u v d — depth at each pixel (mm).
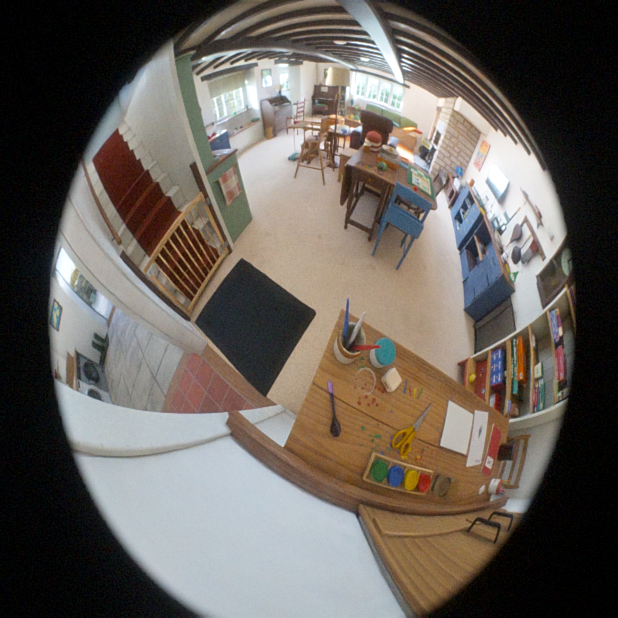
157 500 59
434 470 351
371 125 1792
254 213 2034
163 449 124
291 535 145
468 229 1597
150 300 701
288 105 2708
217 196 1308
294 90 3288
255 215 2017
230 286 1630
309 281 1647
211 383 1293
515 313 754
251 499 182
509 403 476
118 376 1162
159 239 1151
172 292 1358
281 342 1436
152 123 449
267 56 1363
